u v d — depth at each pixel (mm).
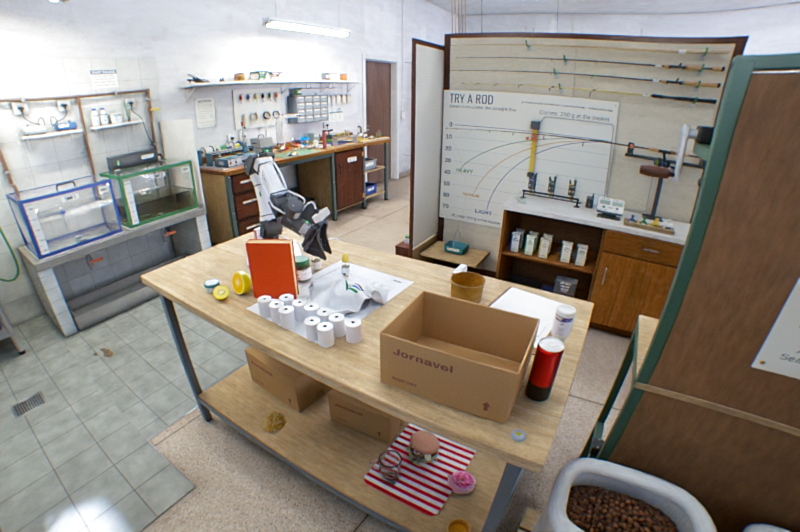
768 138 552
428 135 2807
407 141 6781
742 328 677
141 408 1764
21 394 1764
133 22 2598
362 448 1414
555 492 823
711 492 828
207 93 3404
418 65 2462
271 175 1366
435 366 777
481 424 749
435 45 2585
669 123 2073
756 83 535
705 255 679
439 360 766
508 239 2716
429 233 3210
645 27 5575
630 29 5720
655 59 1977
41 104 2237
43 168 2354
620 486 861
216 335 2422
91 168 2630
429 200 3068
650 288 2104
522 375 782
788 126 532
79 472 1370
